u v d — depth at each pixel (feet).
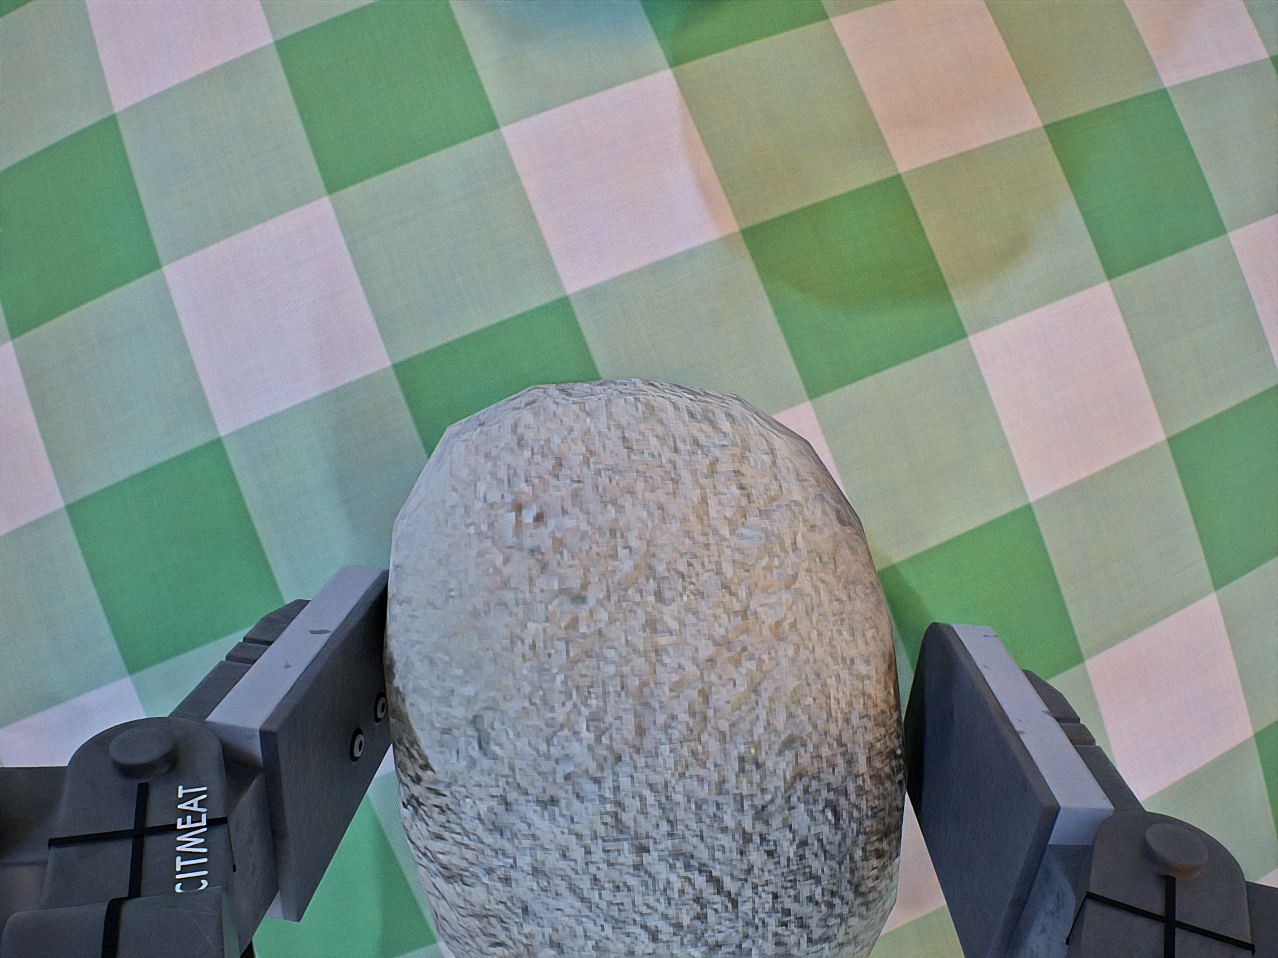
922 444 0.396
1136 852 0.195
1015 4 0.402
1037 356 0.400
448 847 0.273
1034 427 0.400
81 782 0.188
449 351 0.382
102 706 0.369
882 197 0.396
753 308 0.391
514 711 0.262
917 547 0.395
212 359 0.374
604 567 0.270
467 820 0.268
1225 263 0.409
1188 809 0.405
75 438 0.369
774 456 0.301
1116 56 0.406
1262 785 0.408
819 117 0.394
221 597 0.374
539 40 0.386
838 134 0.395
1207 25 0.410
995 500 0.398
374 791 0.378
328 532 0.377
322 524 0.377
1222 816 0.406
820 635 0.282
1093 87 0.404
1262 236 0.411
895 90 0.397
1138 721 0.403
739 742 0.267
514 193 0.384
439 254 0.382
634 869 0.260
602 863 0.259
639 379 0.323
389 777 0.378
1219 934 0.167
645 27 0.389
